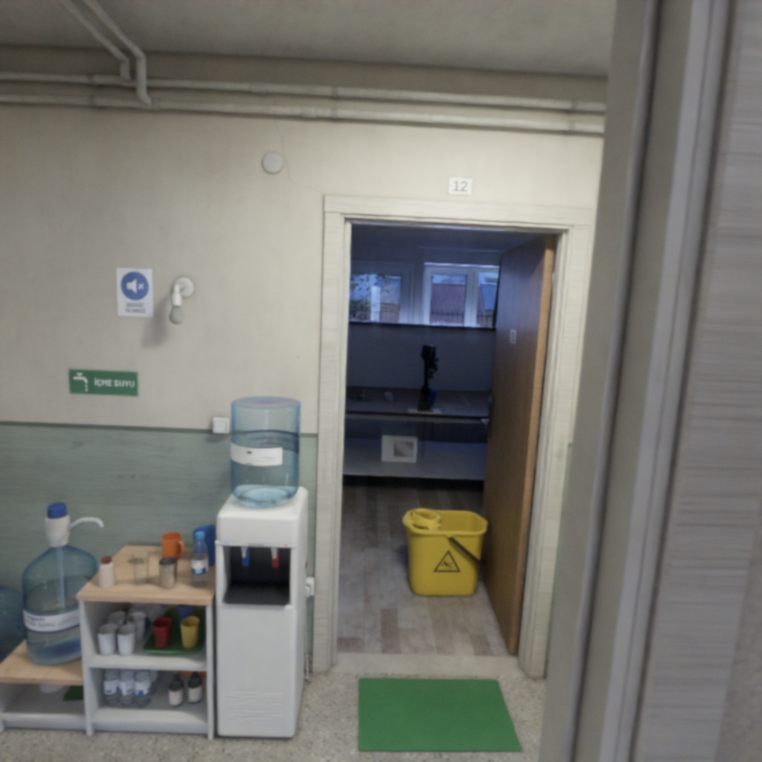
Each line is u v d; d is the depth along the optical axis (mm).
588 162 2126
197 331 2199
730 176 356
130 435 2261
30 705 2081
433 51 1932
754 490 391
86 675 1990
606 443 442
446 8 1644
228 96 2060
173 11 1729
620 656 424
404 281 5749
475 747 2059
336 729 2124
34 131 2064
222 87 2003
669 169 372
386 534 3943
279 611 1964
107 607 2131
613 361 431
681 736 423
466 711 2243
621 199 418
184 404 2246
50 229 2123
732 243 363
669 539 399
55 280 2155
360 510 4372
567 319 2211
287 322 2201
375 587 3204
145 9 1723
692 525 395
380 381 5736
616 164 429
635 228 415
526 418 2511
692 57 355
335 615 2455
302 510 2032
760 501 406
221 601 1959
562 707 493
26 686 2176
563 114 2096
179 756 1962
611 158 438
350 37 1856
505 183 2133
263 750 2008
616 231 425
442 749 2043
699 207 370
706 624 408
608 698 430
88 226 2125
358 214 2140
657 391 390
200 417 2256
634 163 407
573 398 2277
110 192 2106
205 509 2320
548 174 2131
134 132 2073
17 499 2295
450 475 4659
